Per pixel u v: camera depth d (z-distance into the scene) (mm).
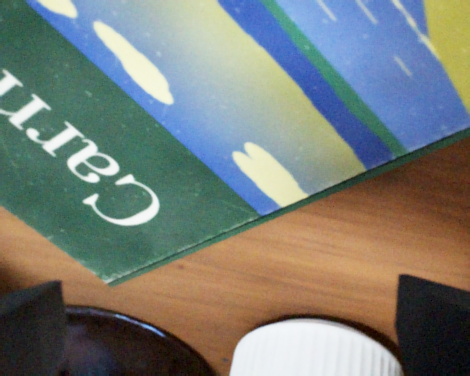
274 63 195
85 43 203
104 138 230
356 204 250
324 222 260
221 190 237
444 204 241
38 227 273
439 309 93
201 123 217
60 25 200
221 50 195
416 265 267
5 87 222
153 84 209
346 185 224
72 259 311
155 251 270
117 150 233
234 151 223
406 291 108
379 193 243
